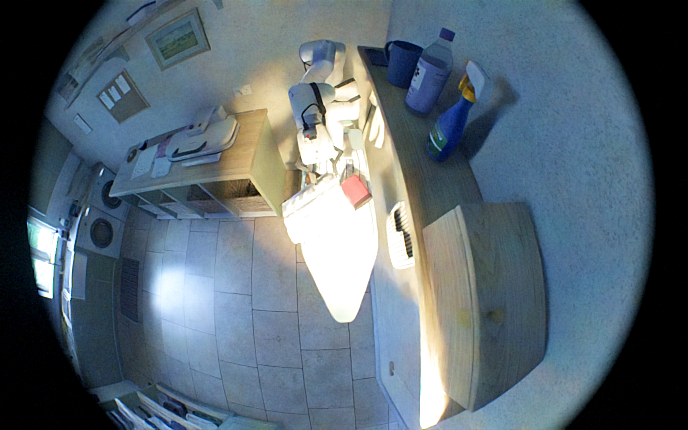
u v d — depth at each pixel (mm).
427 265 287
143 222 1624
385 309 1153
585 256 95
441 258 246
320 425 940
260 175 1206
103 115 574
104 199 1113
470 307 167
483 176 345
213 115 988
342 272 796
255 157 1103
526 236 192
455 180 362
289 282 1557
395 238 681
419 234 309
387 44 434
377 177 1323
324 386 1161
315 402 1073
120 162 1198
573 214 125
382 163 1176
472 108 339
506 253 181
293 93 441
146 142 1096
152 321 1145
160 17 294
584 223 103
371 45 826
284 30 690
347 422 971
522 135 215
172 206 1387
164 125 1060
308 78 543
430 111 417
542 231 188
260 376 1145
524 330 135
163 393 661
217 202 1410
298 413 995
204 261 1550
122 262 1329
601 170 68
